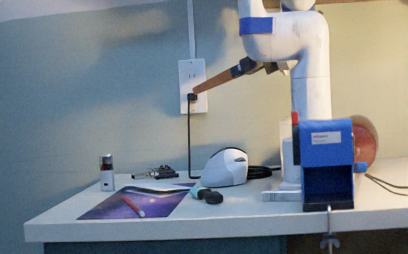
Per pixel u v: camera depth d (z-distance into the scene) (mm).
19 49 1656
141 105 1614
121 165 1632
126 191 1307
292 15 1104
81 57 1631
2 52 1665
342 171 1028
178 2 1583
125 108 1621
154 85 1606
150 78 1606
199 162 1601
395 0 1500
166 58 1596
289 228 976
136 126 1620
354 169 986
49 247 1081
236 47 1568
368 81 1523
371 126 1312
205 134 1594
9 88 1668
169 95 1601
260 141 1574
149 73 1606
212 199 1098
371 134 1286
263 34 1095
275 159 1571
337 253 1530
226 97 1580
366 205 985
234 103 1578
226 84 1578
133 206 1089
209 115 1589
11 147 1678
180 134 1603
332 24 1528
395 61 1510
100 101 1630
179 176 1490
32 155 1669
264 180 1330
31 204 1679
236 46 1568
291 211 993
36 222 1048
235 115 1579
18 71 1661
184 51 1588
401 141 1520
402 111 1515
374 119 1527
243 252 1029
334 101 1539
